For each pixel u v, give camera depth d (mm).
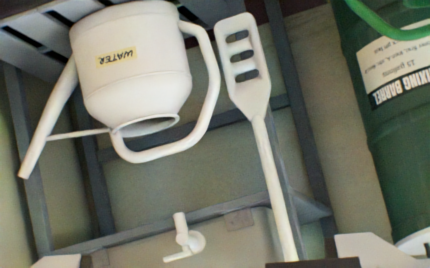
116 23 2434
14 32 2697
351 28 2446
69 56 2680
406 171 2326
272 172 2382
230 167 2902
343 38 2489
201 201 2910
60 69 2748
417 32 2184
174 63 2434
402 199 2339
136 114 2423
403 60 2341
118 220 2972
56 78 2801
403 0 2195
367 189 2781
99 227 2945
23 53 2602
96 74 2437
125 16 2434
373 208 2768
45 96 2941
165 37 2443
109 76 2418
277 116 2888
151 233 2517
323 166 2826
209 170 2919
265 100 2422
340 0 2483
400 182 2341
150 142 2948
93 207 3002
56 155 2896
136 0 2453
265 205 2492
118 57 2414
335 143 2828
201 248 2474
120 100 2414
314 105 2863
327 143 2834
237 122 2919
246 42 2460
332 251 215
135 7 2441
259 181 2871
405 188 2329
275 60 2918
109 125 2475
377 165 2428
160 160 2966
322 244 2791
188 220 2480
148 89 2404
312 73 2880
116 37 2427
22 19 2421
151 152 2446
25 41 2741
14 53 2591
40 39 2545
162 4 2468
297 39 2909
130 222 2961
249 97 2434
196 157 2936
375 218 2762
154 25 2440
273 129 2466
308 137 2813
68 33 2547
